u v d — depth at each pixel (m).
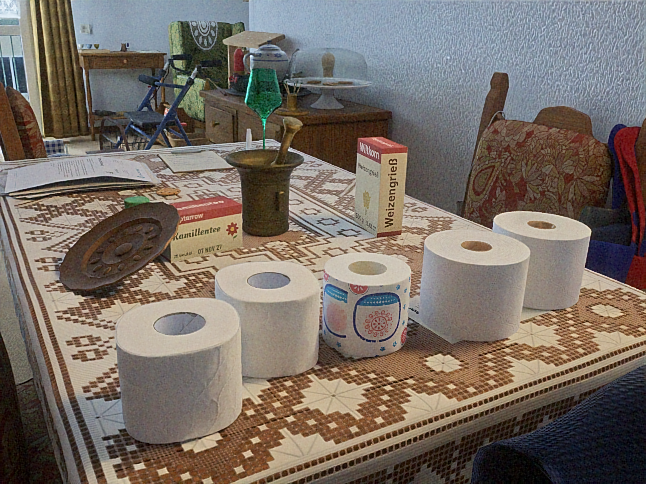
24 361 2.111
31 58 5.538
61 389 0.637
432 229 1.164
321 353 0.728
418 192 2.120
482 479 0.294
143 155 1.691
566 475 0.237
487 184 1.538
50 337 0.746
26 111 1.689
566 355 0.738
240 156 1.122
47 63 5.254
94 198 1.297
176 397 0.551
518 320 0.783
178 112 5.192
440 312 0.770
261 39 2.754
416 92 2.050
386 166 1.067
